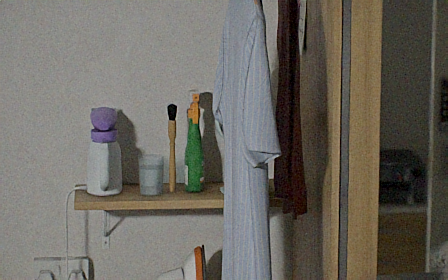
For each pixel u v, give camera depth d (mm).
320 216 3168
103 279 3612
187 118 3572
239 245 2927
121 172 3469
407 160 3027
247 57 2828
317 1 3184
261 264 2882
